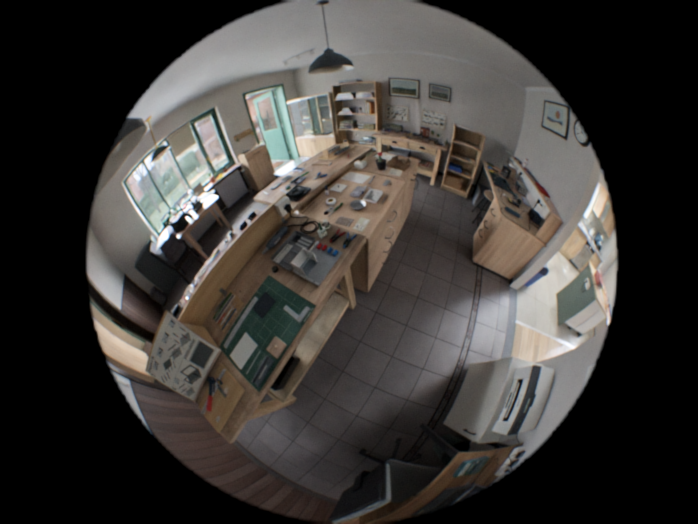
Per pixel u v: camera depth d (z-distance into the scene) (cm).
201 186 190.6
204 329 56.0
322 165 140.1
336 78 194.3
